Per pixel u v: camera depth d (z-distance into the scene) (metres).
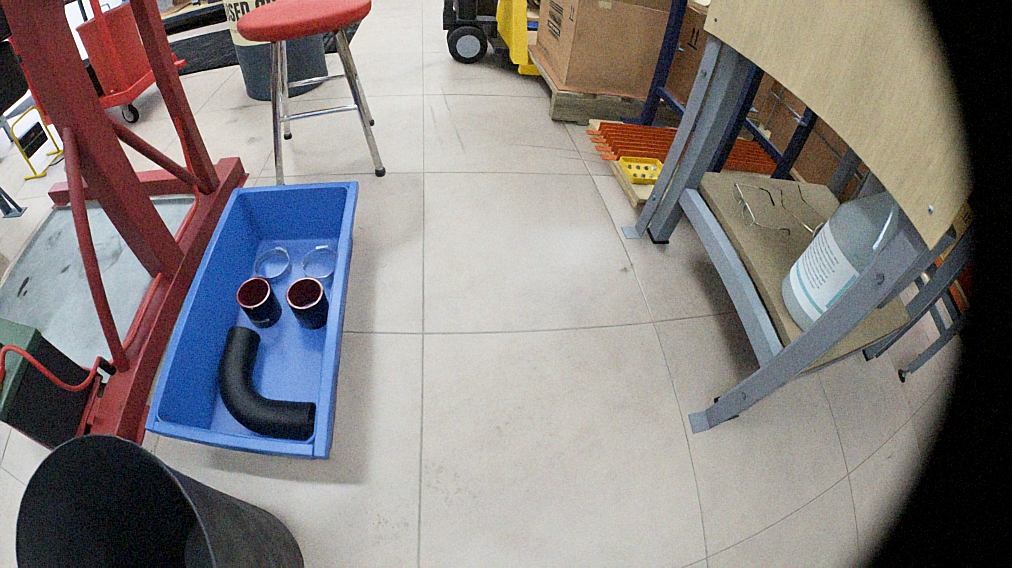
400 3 2.548
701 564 0.331
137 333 0.629
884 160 0.178
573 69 1.096
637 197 0.874
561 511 0.455
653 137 1.010
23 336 0.400
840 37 0.206
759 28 0.353
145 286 0.790
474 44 1.510
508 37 1.446
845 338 0.365
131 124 1.456
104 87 1.343
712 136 0.588
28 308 0.731
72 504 0.244
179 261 0.747
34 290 0.778
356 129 1.218
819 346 0.285
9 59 0.412
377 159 1.002
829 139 0.735
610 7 0.925
